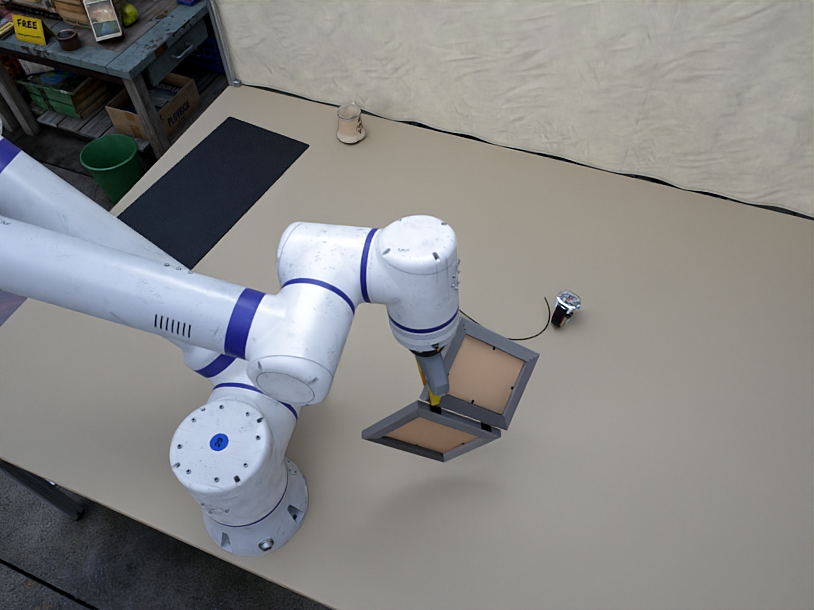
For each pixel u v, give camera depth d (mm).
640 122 1594
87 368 1380
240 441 964
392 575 1108
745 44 1353
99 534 1848
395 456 1243
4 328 1450
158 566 1790
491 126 1775
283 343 695
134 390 1344
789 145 1493
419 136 1844
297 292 740
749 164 1569
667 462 1225
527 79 1622
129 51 2406
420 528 1157
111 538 1840
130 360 1391
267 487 1002
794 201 1610
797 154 1508
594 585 1092
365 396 1325
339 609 1076
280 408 1037
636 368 1354
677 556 1118
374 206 1670
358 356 1386
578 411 1295
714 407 1294
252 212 1665
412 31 1655
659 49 1435
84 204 906
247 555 1124
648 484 1199
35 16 2579
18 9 2598
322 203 1681
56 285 711
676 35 1402
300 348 694
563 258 1547
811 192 1569
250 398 1016
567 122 1681
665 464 1222
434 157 1786
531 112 1695
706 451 1237
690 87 1483
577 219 1627
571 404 1305
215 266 1553
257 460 945
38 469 1240
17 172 845
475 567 1114
